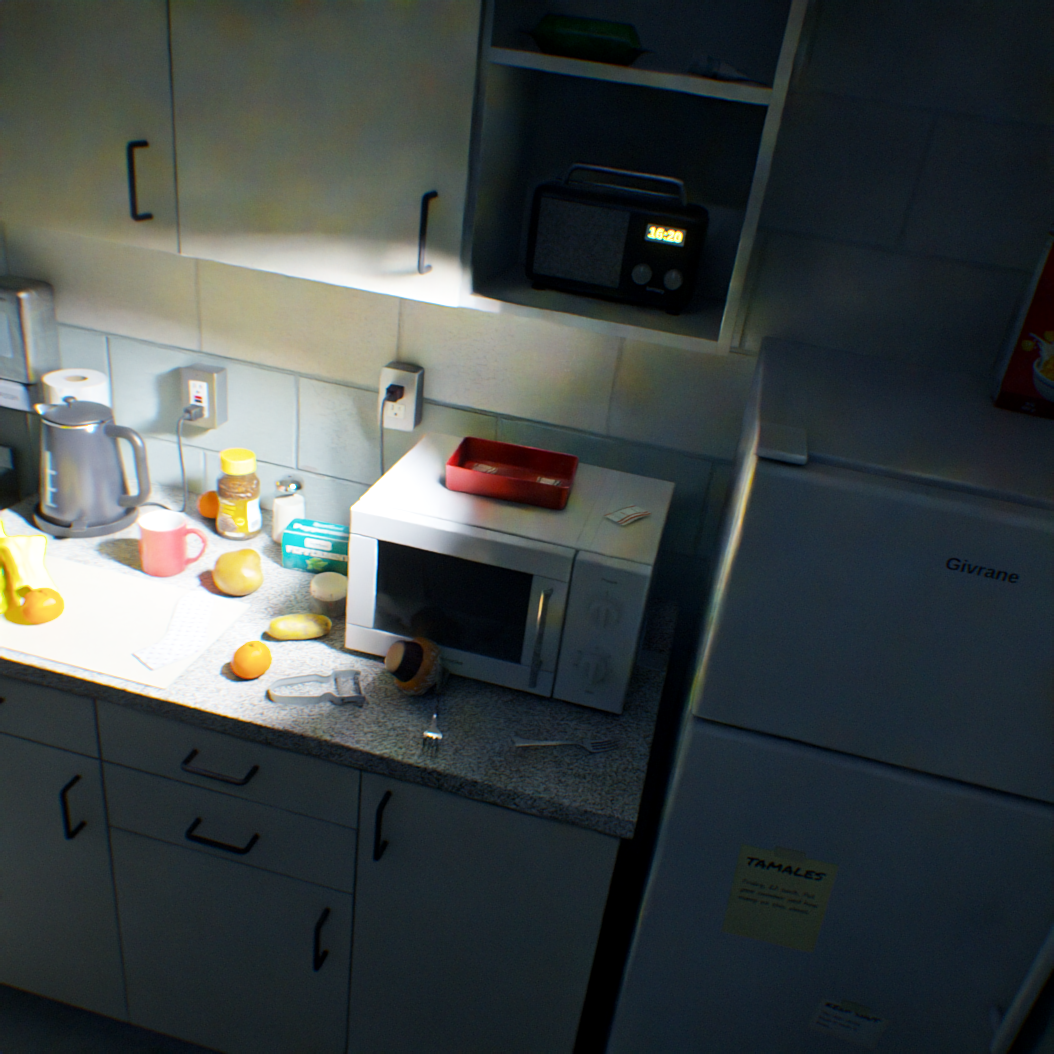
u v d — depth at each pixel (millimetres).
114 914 1651
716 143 1470
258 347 1800
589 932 1419
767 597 1122
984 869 1218
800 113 1436
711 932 1366
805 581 1103
